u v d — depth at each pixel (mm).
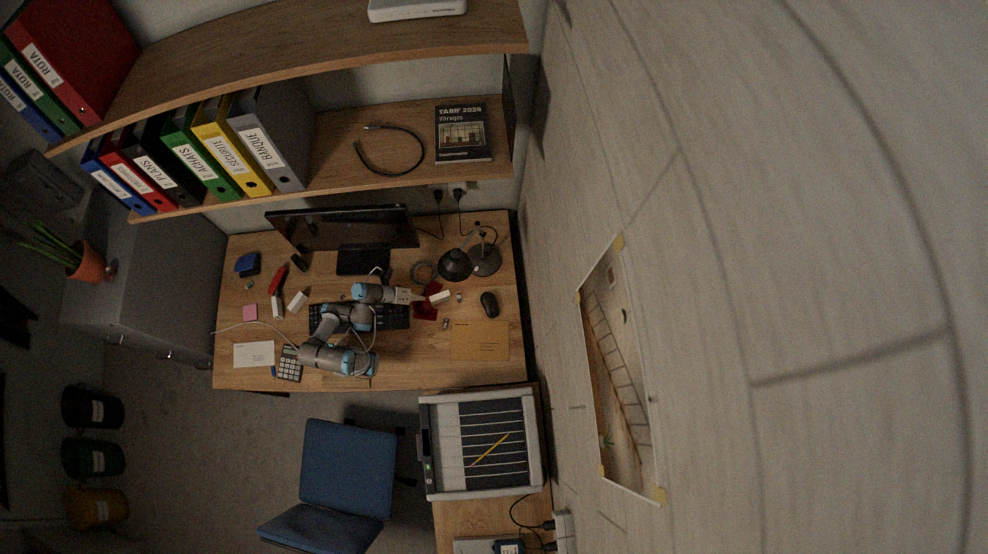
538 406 1474
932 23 85
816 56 177
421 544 1804
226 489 1822
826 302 200
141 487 1717
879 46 126
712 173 329
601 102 600
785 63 208
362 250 1671
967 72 74
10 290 1172
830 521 164
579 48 667
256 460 1923
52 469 1200
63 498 1196
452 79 1063
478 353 1528
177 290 1293
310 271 1639
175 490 1760
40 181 863
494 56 998
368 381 1459
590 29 592
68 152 898
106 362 2040
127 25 604
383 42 631
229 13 704
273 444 1974
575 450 950
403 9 631
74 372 1683
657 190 448
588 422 819
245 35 660
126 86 622
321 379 1461
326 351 1085
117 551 1195
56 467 1244
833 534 157
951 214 102
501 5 684
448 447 1223
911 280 131
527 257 1622
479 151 1032
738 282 303
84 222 1070
